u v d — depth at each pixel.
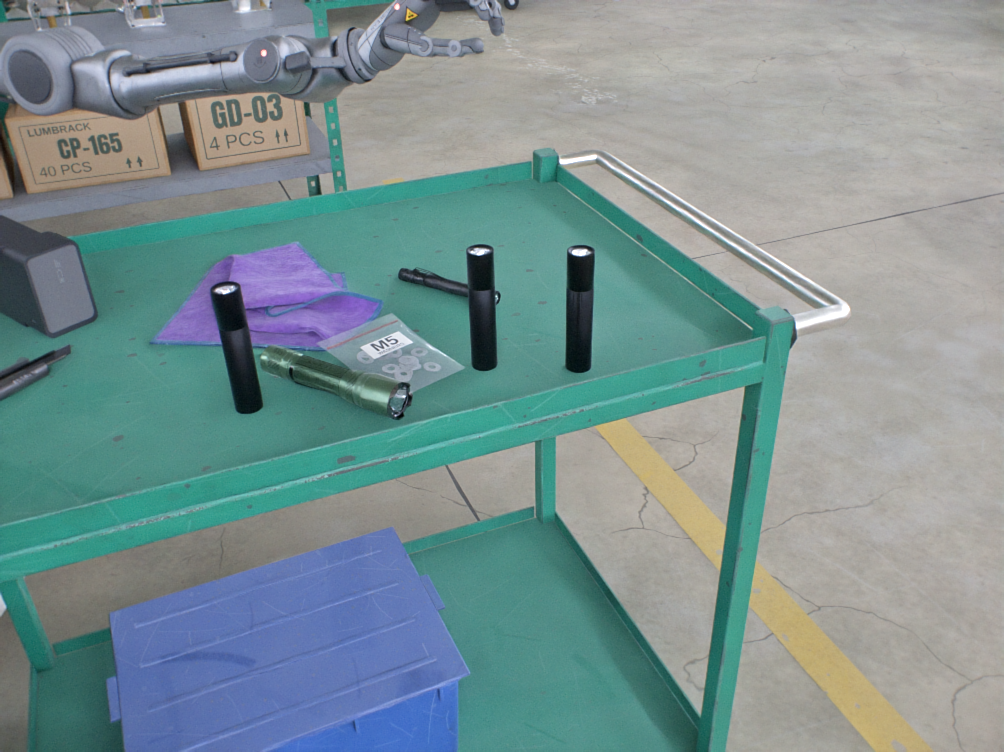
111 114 1.186
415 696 1.128
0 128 2.783
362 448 0.759
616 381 0.828
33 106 1.192
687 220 1.127
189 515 0.727
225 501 0.735
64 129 2.629
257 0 2.992
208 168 2.816
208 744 1.070
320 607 1.245
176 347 0.936
